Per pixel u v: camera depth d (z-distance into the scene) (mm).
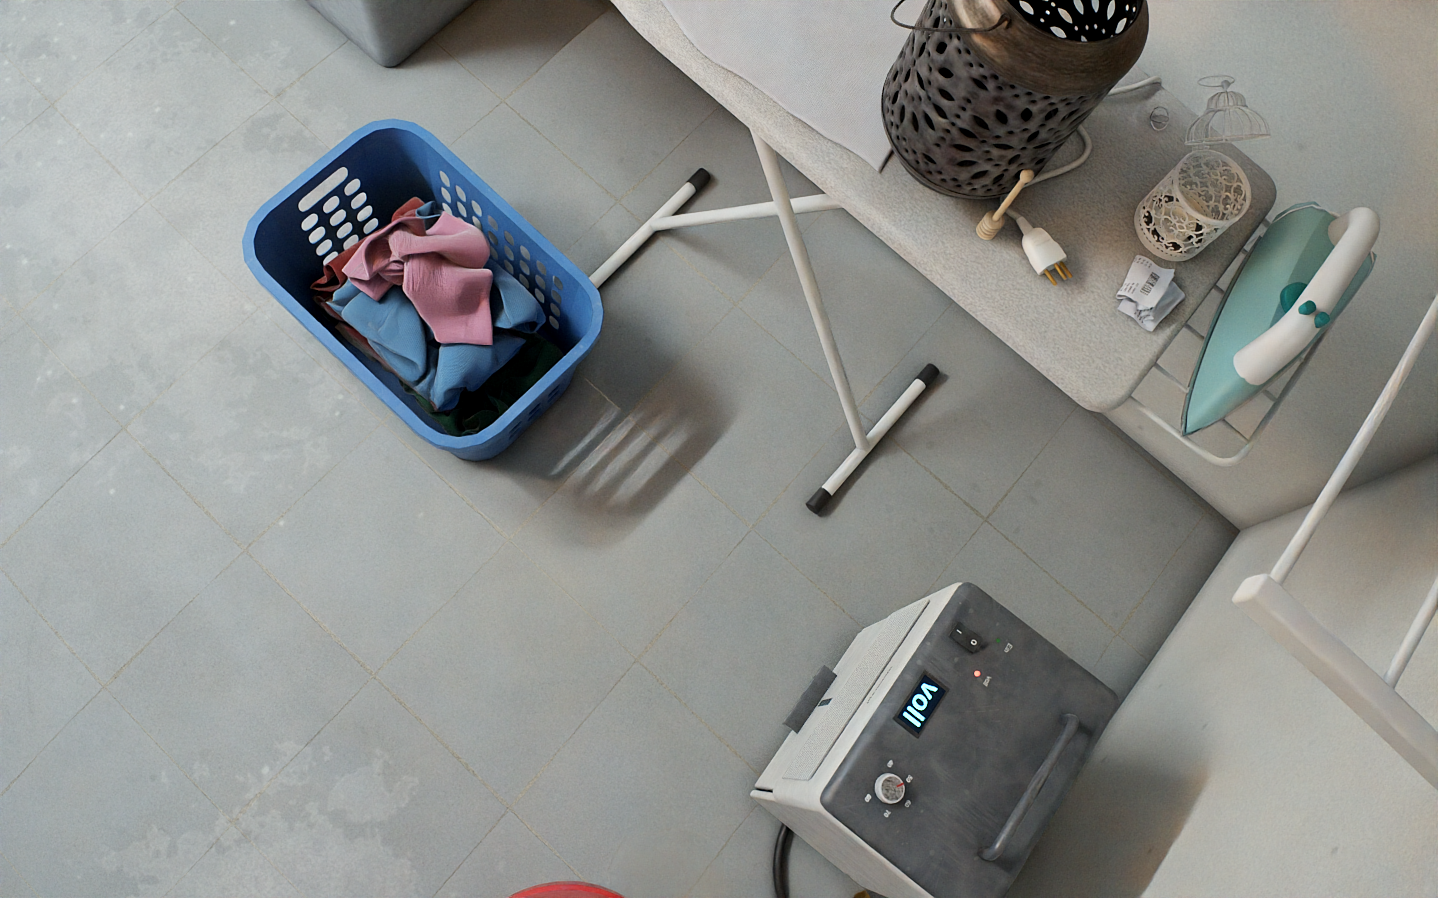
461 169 1698
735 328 1954
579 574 1789
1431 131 1127
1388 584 1327
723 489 1860
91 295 1837
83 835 1584
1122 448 1968
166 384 1806
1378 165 1213
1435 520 1329
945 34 895
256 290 1873
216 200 1914
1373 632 1276
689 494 1851
